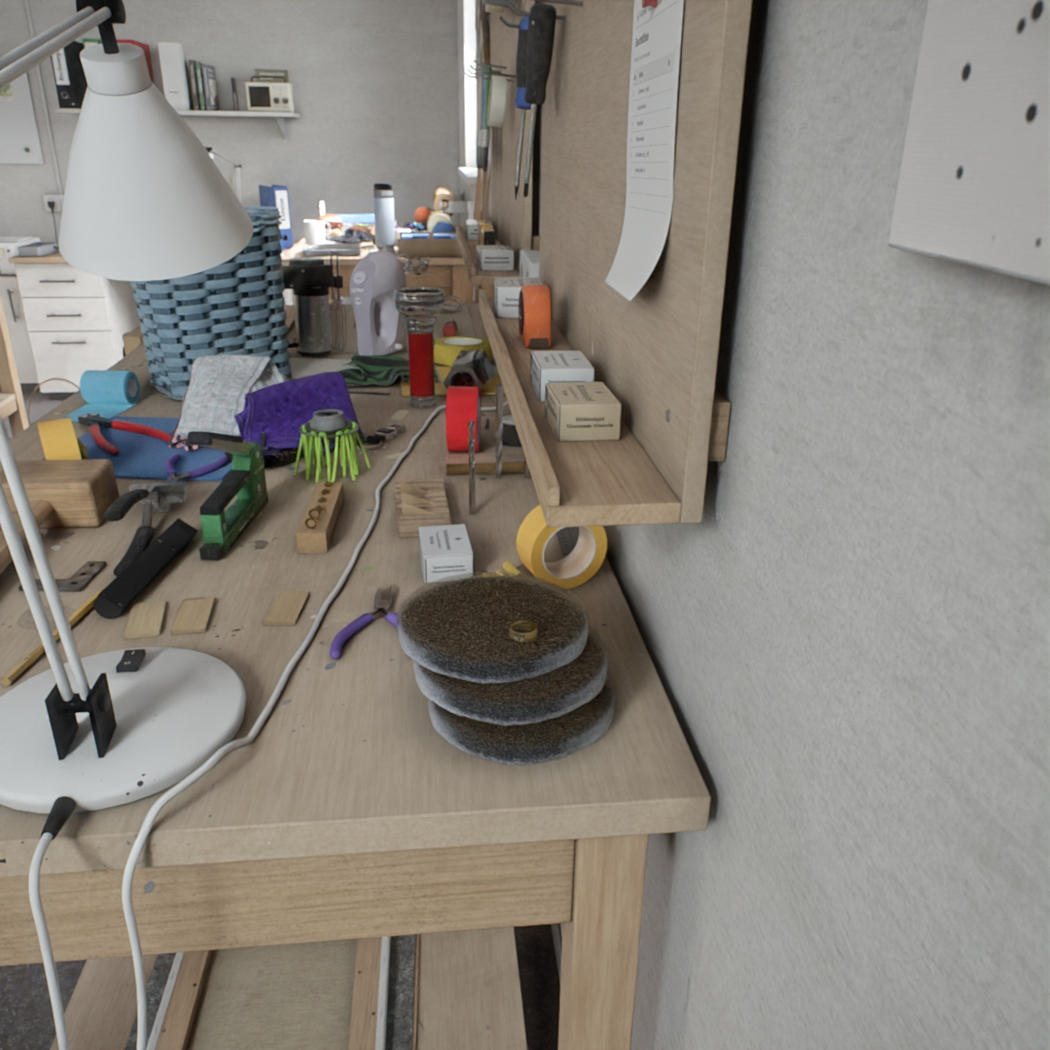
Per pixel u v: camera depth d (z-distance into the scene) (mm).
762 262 522
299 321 1794
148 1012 1208
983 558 319
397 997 1234
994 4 270
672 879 774
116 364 1746
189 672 715
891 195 375
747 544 561
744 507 565
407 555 968
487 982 1267
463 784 627
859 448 410
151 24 4690
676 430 602
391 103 4957
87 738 630
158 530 1020
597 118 844
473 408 1234
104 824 586
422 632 663
